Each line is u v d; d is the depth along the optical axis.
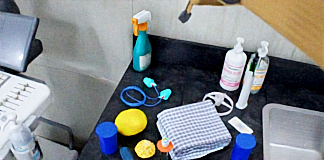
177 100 0.941
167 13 0.992
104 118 0.862
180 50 1.049
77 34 1.144
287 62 0.968
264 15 0.296
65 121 1.542
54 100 1.451
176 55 1.067
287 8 0.253
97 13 1.059
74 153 1.293
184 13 0.560
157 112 0.894
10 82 0.840
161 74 1.044
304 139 0.975
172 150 0.724
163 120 0.781
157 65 1.086
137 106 0.910
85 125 1.517
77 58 1.226
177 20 1.000
